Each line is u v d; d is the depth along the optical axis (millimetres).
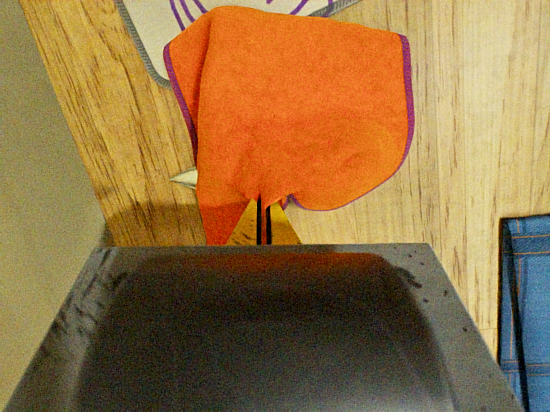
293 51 122
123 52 144
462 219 153
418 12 127
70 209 258
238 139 133
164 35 138
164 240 174
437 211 153
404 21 128
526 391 179
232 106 126
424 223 155
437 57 131
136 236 175
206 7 133
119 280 65
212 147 129
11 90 223
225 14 117
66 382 51
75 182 269
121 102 151
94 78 149
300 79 131
